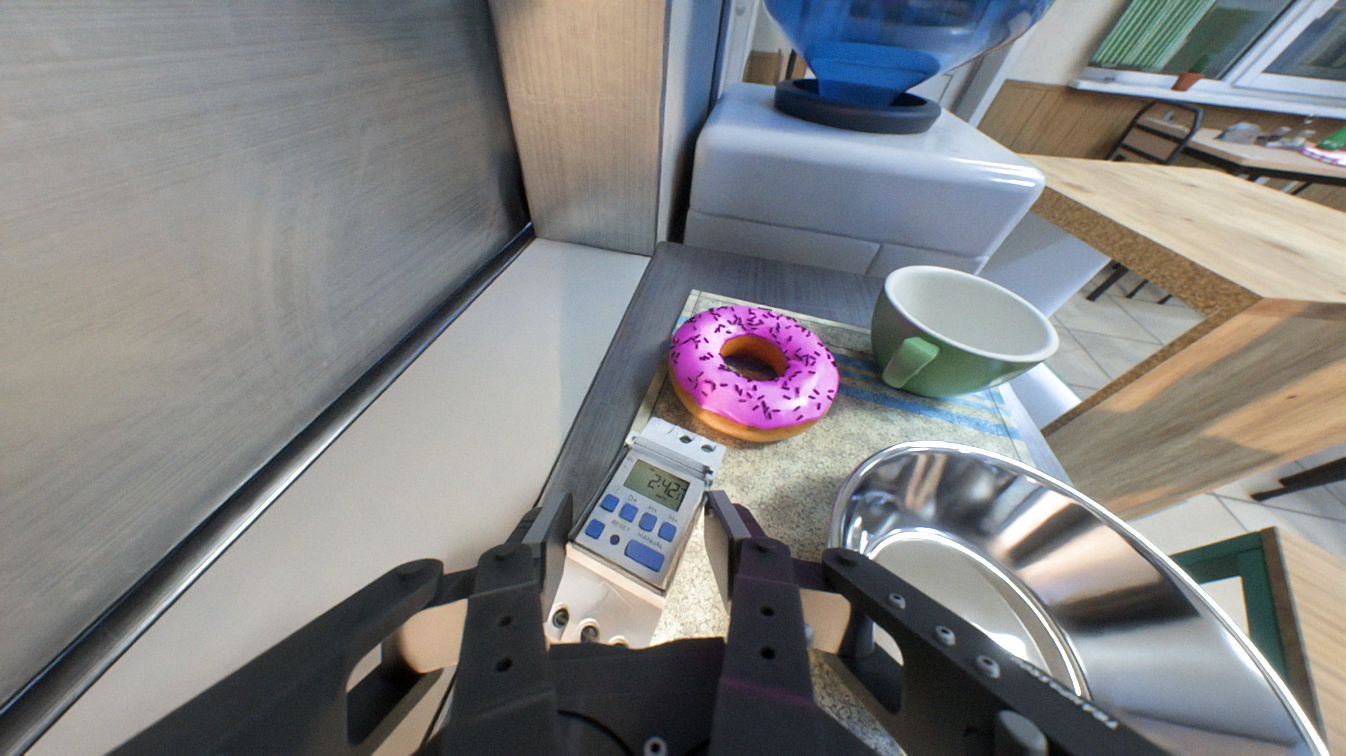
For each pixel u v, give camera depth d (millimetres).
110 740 121
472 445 206
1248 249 562
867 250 399
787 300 328
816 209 380
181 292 143
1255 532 428
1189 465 768
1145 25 1751
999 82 2082
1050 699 53
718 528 111
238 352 165
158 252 135
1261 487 1260
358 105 194
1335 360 537
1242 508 1197
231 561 159
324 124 180
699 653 62
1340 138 1623
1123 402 613
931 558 175
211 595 150
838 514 145
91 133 116
